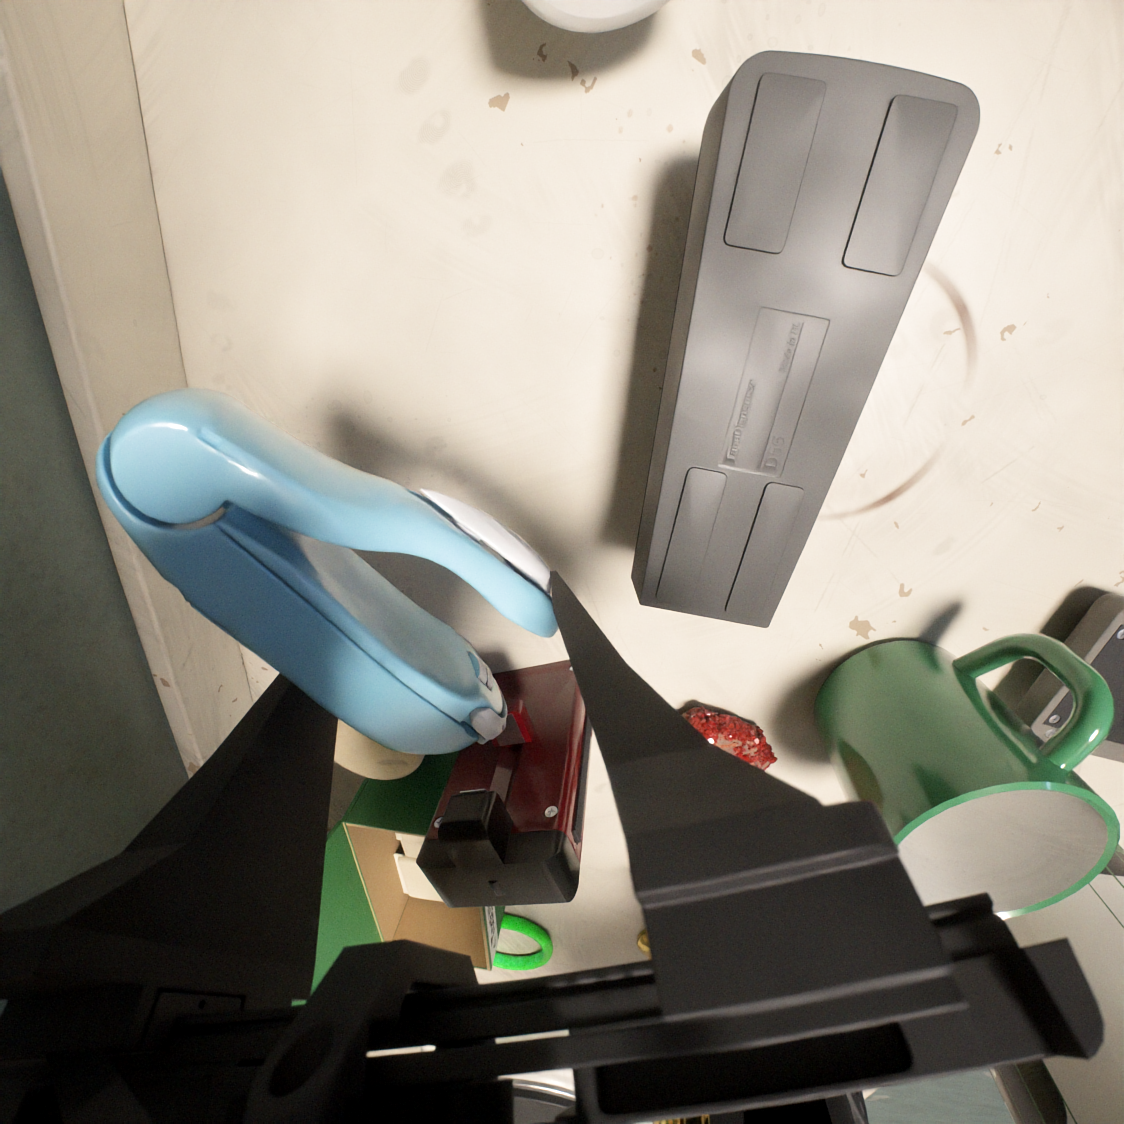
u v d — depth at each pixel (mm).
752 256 121
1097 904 221
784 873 50
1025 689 236
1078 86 138
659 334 189
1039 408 180
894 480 201
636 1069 61
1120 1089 175
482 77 158
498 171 170
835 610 231
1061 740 158
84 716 210
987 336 173
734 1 141
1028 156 148
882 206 111
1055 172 148
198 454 76
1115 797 259
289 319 203
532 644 261
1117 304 162
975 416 185
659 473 154
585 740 217
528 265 183
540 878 163
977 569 212
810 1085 54
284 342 207
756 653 247
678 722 78
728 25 144
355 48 158
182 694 248
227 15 157
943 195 109
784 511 148
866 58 143
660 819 56
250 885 94
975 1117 746
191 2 156
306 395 217
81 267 164
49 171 148
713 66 149
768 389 134
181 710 251
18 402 165
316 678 97
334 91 164
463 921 336
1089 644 199
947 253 163
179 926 79
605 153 164
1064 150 146
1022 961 52
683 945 50
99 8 151
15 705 180
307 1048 53
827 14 140
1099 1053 186
